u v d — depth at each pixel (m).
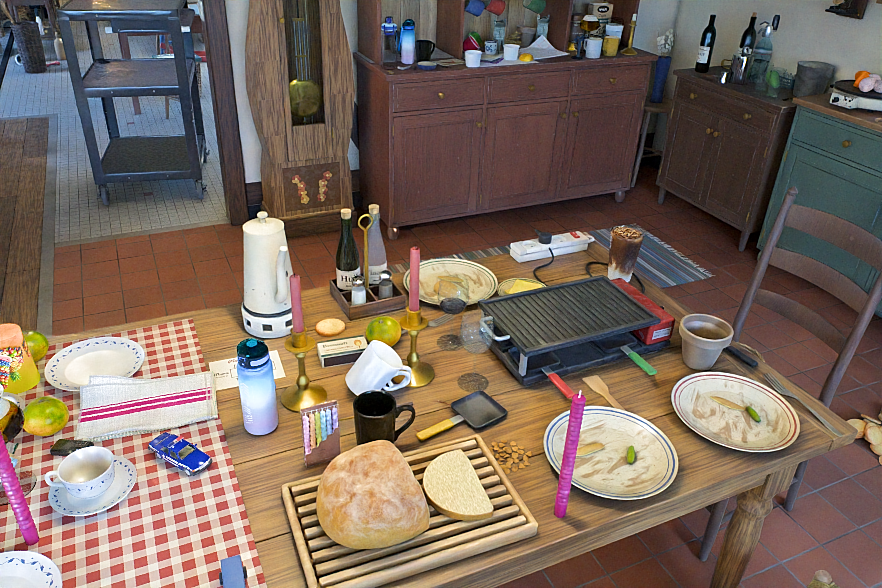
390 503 1.085
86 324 3.004
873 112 3.119
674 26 4.482
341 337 1.666
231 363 1.563
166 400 1.436
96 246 3.614
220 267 3.470
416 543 1.136
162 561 1.114
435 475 1.236
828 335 1.997
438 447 1.323
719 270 3.626
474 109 3.612
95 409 1.405
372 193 3.892
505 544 1.161
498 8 3.585
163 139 4.468
